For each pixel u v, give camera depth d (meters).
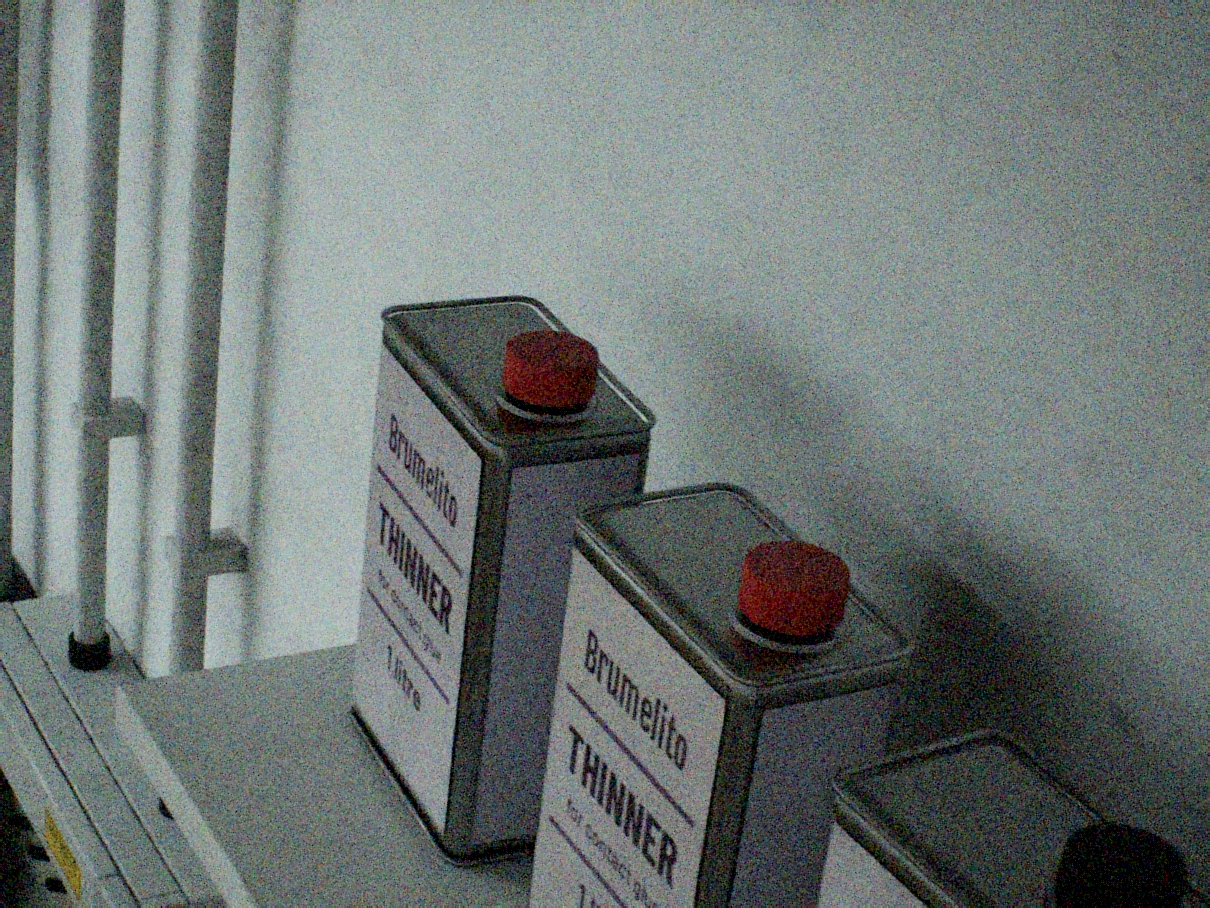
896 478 0.872
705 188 0.959
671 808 0.739
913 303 0.850
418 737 0.897
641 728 0.749
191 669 1.479
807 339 0.910
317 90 1.281
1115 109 0.746
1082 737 0.798
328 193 1.285
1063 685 0.803
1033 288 0.791
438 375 0.846
